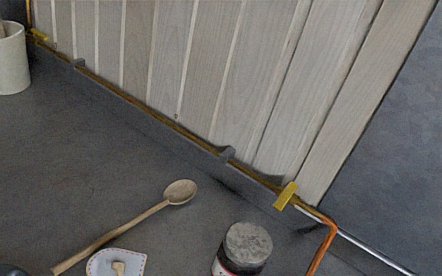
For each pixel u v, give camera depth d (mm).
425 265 502
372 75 426
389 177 473
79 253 482
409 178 455
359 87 444
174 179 661
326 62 455
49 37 778
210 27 535
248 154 627
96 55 745
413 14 364
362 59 424
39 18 807
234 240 457
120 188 615
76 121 731
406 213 482
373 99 440
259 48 504
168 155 710
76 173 619
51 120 716
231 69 560
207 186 665
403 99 412
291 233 615
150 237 549
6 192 549
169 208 604
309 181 567
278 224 626
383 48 403
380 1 385
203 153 662
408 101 410
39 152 637
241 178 635
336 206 552
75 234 521
